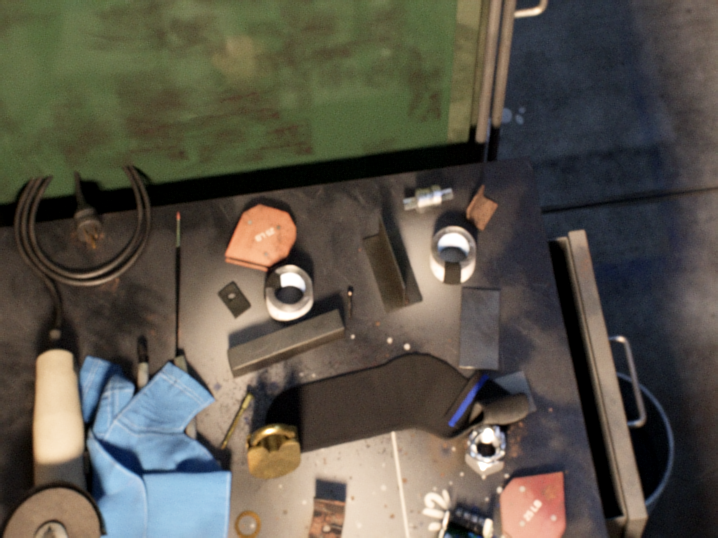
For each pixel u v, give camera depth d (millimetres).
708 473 2817
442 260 1998
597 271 3003
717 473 2817
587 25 3265
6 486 1894
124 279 2020
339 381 1949
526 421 1928
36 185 2075
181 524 1857
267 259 2016
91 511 1787
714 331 2945
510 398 1905
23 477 1899
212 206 2068
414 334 1982
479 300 2000
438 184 2082
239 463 1905
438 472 1898
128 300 2006
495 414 1877
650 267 3007
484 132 2131
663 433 2618
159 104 1995
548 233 3042
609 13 3278
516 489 1873
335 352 1971
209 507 1859
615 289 2986
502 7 3287
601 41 3246
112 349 1975
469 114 2108
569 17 3275
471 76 2043
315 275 2021
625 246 3028
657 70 3213
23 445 1917
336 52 1964
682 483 2809
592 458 2041
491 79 2041
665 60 3224
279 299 2006
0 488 1893
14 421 1931
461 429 1907
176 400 1931
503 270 2023
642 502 1932
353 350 1972
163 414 1924
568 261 2104
